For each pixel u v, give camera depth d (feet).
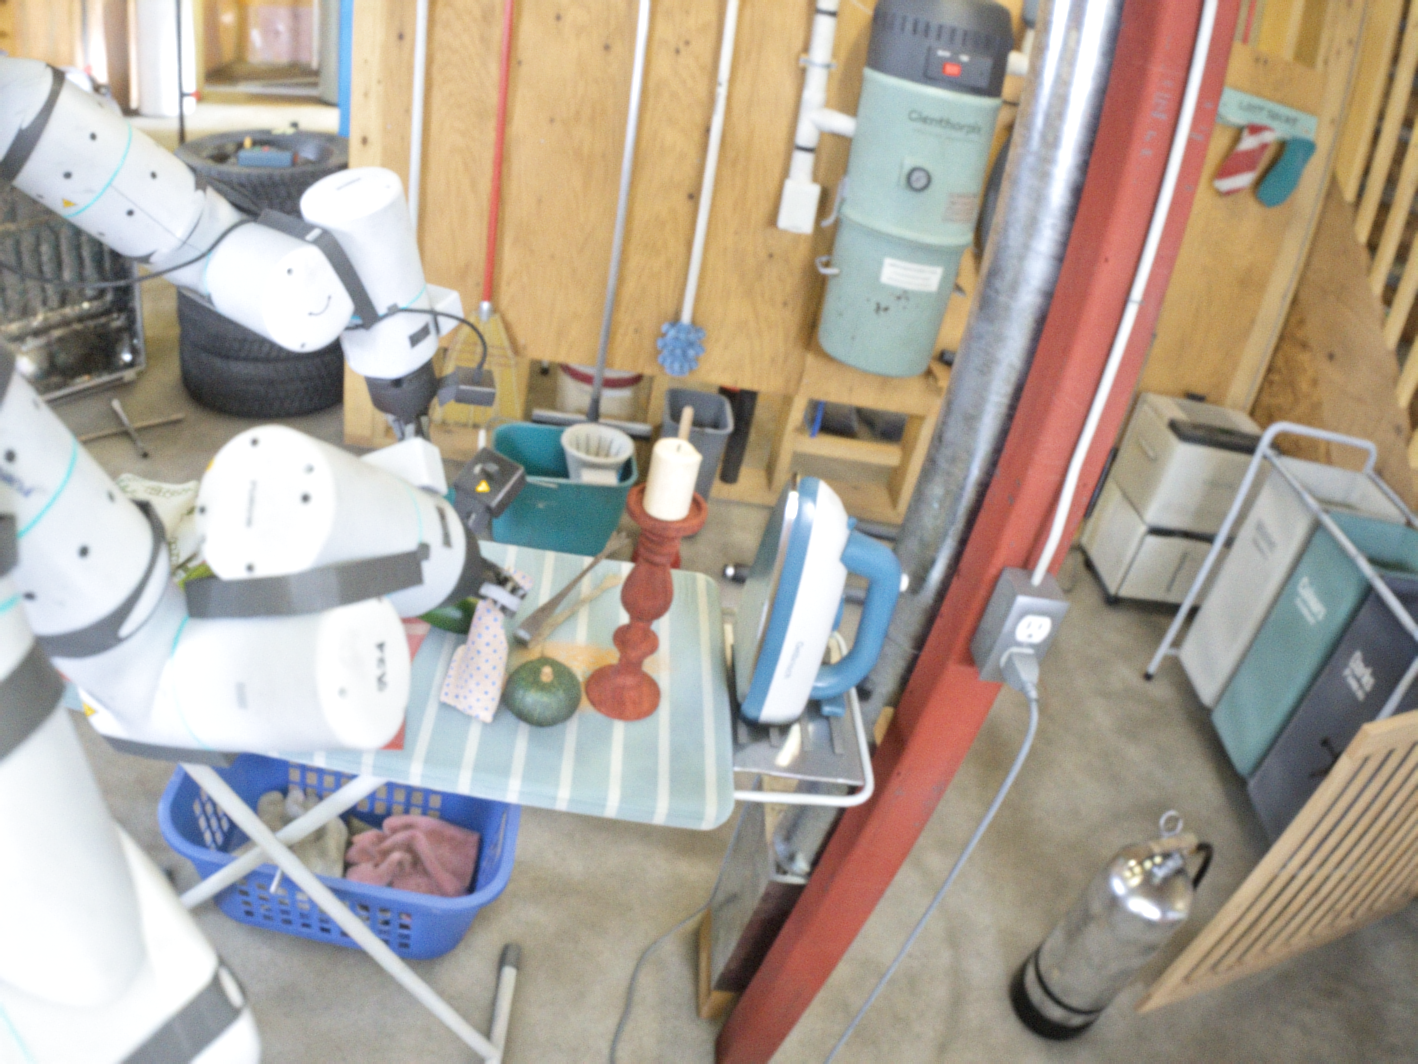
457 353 9.002
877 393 8.471
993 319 2.832
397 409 3.393
